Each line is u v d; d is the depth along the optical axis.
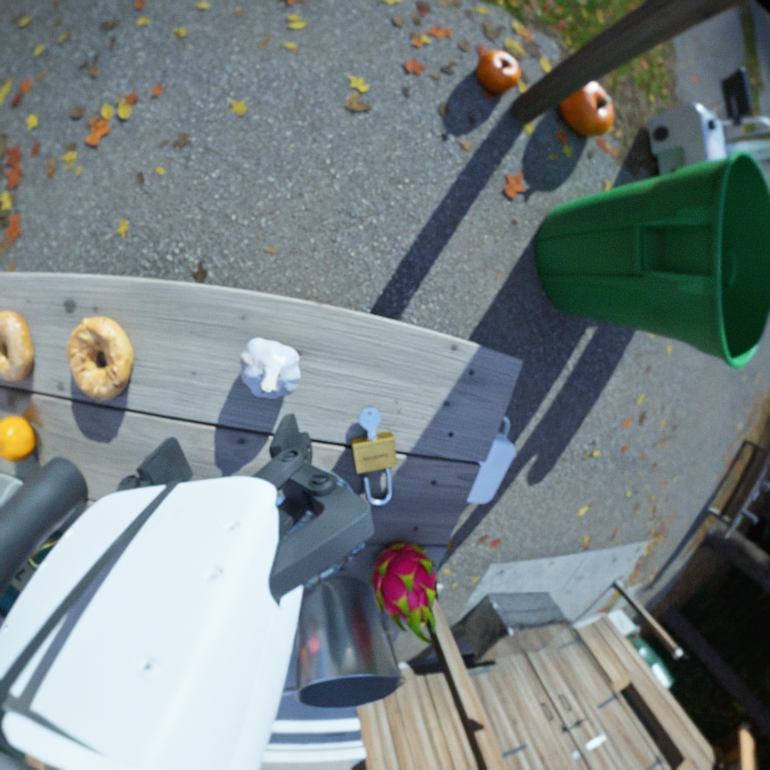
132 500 0.098
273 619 0.075
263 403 0.310
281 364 0.256
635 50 0.289
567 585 2.198
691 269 0.449
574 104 0.704
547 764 1.289
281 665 0.071
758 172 0.291
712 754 0.909
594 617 2.847
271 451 0.138
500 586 1.910
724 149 0.641
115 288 0.229
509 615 1.750
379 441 0.333
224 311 0.266
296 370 0.275
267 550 0.085
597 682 1.979
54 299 0.211
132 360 0.254
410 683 1.971
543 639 1.834
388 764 1.320
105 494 0.310
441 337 0.318
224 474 0.333
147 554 0.068
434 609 1.589
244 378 0.259
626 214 0.599
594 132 0.767
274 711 0.060
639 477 1.820
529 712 1.746
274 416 0.318
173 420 0.298
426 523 0.419
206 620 0.054
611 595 2.696
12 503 0.184
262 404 0.311
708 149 0.595
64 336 0.229
